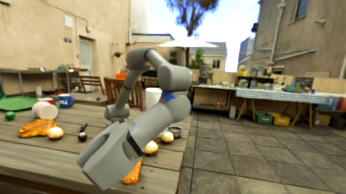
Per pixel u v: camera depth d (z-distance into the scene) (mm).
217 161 2033
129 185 463
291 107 4119
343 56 4097
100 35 6699
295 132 3258
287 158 2212
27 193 1117
